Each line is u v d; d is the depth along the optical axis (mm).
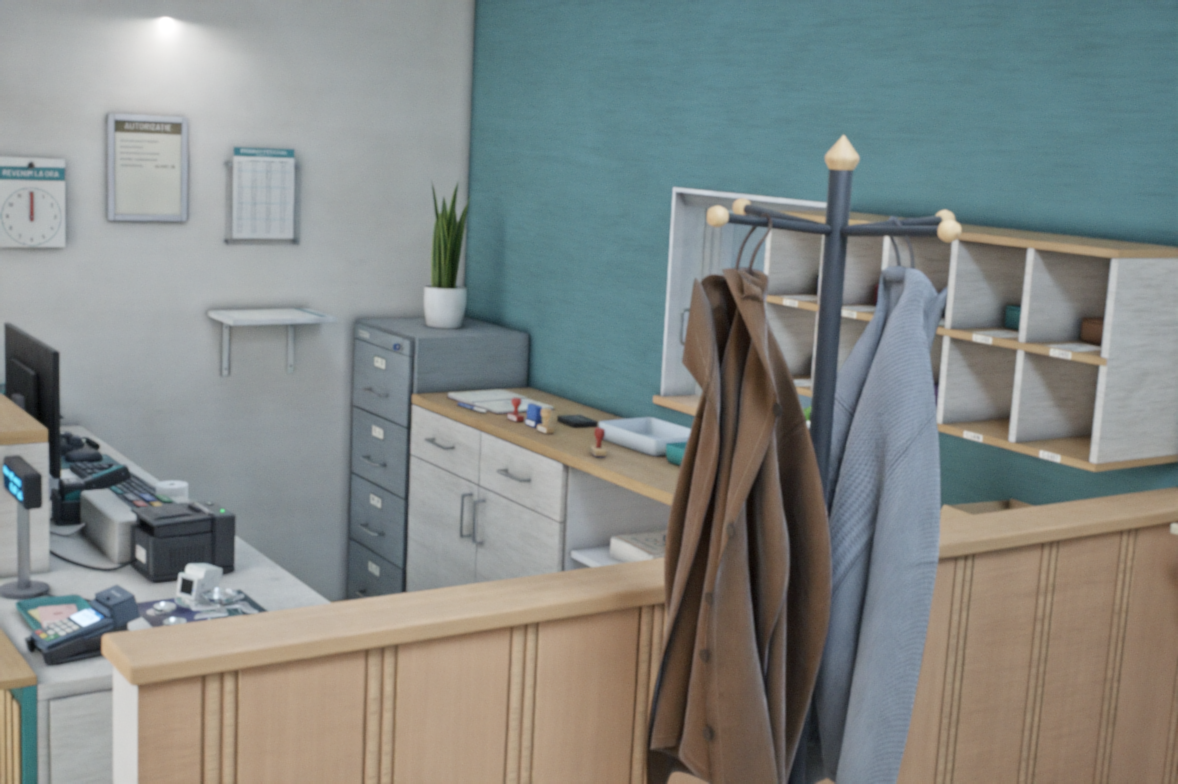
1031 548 2651
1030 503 3351
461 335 4998
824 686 2091
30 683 2654
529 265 5106
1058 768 2799
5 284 4625
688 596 1989
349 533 5412
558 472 4160
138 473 4228
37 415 3810
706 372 1909
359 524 5213
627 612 2181
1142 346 2898
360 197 5218
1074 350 2929
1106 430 2881
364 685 1967
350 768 1972
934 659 2560
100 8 4642
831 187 1978
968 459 3498
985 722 2662
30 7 4531
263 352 5119
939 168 3529
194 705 1838
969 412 3253
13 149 4572
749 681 1944
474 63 5355
